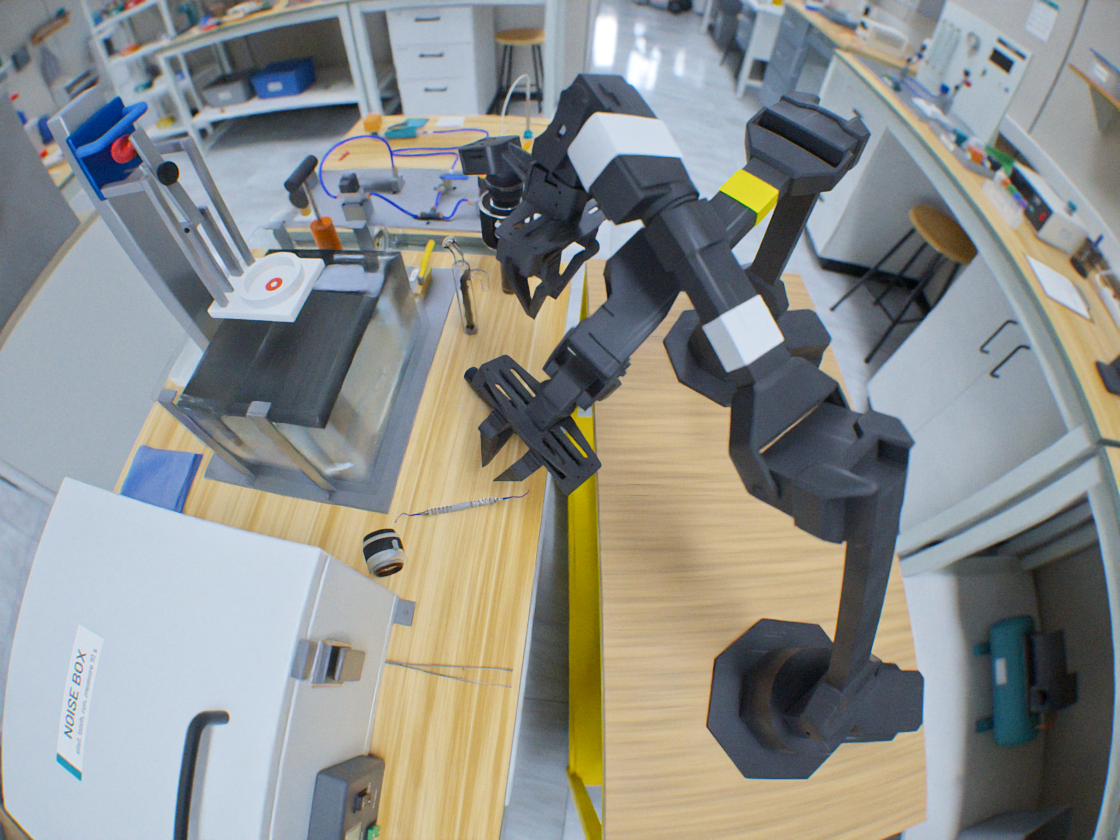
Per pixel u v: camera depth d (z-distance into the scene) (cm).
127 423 103.5
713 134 270.4
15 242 59.3
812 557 58.4
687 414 70.2
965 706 89.6
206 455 61.3
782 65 246.0
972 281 101.4
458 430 64.7
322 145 257.4
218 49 240.9
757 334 29.4
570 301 184.5
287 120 283.5
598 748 93.1
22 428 68.0
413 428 64.7
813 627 52.6
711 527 60.9
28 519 124.6
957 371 108.1
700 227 29.0
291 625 29.4
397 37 201.8
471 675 48.3
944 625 103.2
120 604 28.5
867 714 42.5
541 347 72.6
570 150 29.8
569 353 41.9
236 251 202.9
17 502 127.5
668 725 47.8
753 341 29.2
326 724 33.2
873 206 166.7
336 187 92.6
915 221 132.2
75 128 25.8
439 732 44.8
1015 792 70.2
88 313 85.5
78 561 29.8
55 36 300.6
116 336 96.3
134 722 23.7
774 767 43.7
